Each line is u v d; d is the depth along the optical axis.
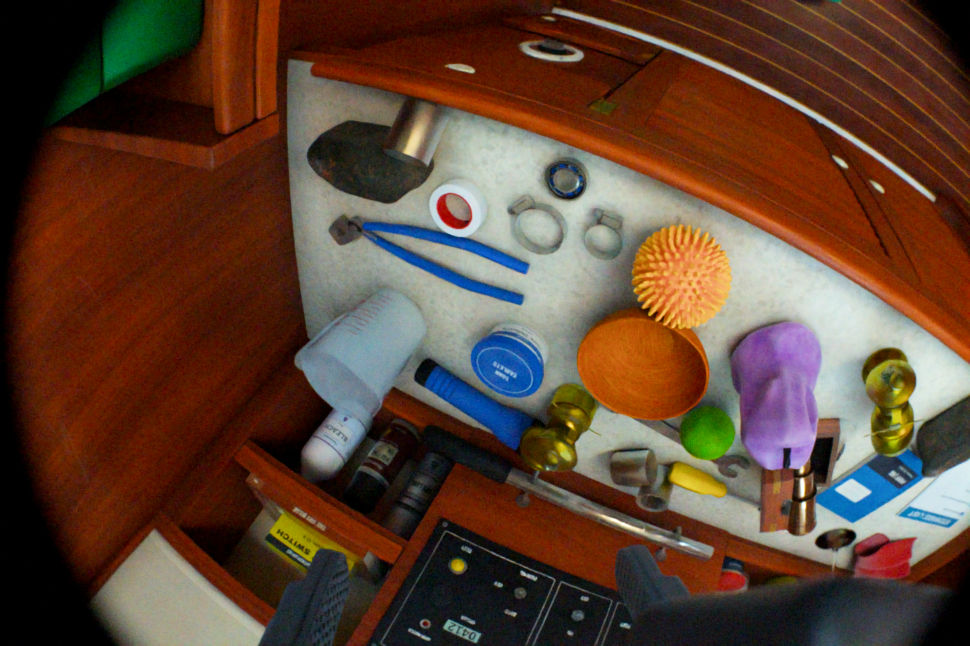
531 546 0.545
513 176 0.402
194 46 0.155
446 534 0.532
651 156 0.319
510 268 0.452
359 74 0.351
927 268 0.403
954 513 0.398
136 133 0.163
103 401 0.321
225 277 0.467
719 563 0.559
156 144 0.162
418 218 0.470
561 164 0.369
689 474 0.522
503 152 0.390
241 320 0.525
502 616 0.470
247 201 0.454
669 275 0.327
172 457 0.453
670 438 0.516
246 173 0.432
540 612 0.481
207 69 0.169
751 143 0.500
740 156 0.448
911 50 0.666
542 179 0.393
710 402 0.469
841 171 0.568
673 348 0.437
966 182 0.768
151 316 0.368
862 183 0.559
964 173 0.759
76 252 0.247
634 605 0.144
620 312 0.394
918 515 0.430
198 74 0.173
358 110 0.414
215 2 0.121
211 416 0.519
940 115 0.719
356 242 0.526
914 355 0.330
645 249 0.342
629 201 0.375
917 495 0.416
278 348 0.631
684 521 0.602
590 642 0.460
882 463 0.406
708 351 0.432
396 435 0.682
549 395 0.557
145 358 0.374
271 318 0.588
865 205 0.474
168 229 0.354
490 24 0.760
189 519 0.458
